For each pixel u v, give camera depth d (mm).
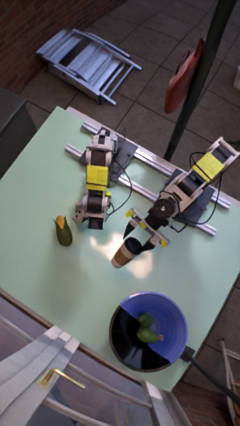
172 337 998
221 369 1686
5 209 1182
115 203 1193
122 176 1192
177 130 1238
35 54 2035
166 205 699
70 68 2059
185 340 960
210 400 1326
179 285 1111
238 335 1745
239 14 2537
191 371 1689
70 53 2290
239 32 2466
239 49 2374
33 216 1176
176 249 1146
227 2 554
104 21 2417
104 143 862
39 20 1707
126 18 2435
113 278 1115
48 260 1131
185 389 1461
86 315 1080
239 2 2573
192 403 1158
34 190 1204
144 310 1043
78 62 2081
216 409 1154
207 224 1142
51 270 1121
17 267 1123
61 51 2078
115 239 1154
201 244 1152
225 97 2191
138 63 2262
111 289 1105
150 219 785
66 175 1223
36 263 1127
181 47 2325
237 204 1199
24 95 2178
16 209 1183
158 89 2196
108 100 2076
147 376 1024
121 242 1151
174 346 977
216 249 1148
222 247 1150
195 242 1154
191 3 2570
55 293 1099
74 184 1213
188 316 1082
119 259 811
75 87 2197
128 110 2148
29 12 1556
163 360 959
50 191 1204
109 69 2155
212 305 1092
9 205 1187
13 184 1210
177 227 1169
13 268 1122
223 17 584
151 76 2229
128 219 1176
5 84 1953
